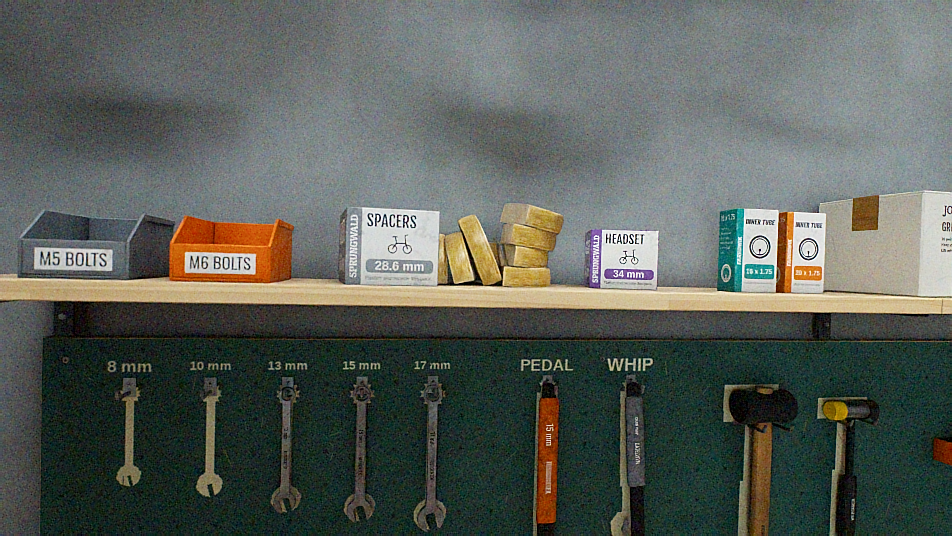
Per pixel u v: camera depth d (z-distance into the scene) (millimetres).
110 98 817
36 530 810
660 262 978
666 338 982
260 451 841
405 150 895
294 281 734
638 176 967
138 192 826
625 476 947
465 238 776
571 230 947
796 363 1002
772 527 1000
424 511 871
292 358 846
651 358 952
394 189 893
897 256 846
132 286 607
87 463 798
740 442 985
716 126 992
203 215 843
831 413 990
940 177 1080
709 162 991
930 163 1075
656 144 972
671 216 980
